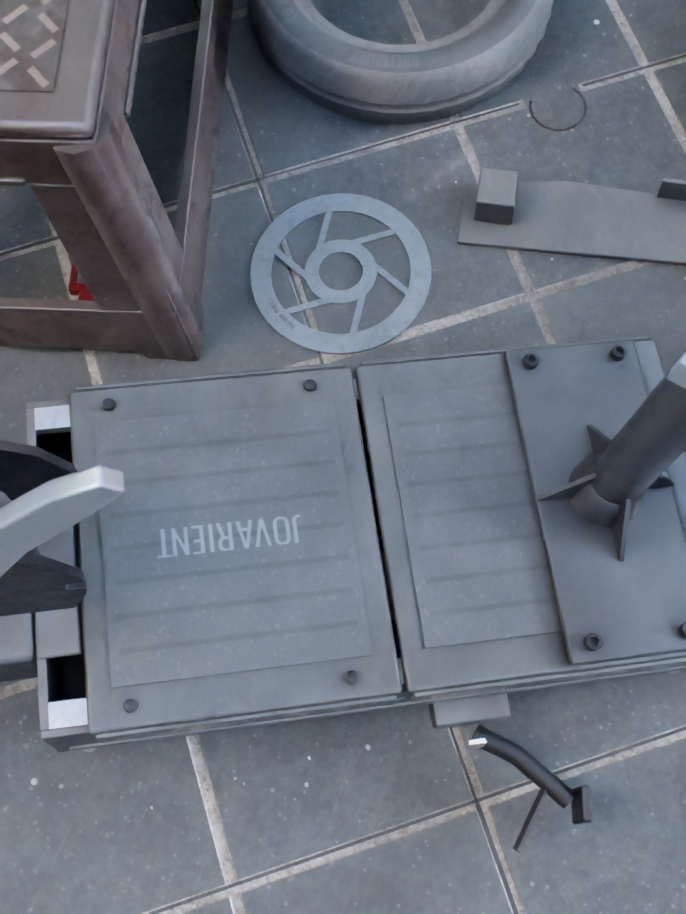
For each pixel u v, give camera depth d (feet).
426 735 2.394
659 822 2.320
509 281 2.776
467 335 2.727
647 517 2.269
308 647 2.131
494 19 2.814
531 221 2.816
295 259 2.813
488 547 2.238
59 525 1.550
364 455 2.293
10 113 2.078
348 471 2.273
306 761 2.381
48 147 2.115
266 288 2.779
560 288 2.770
